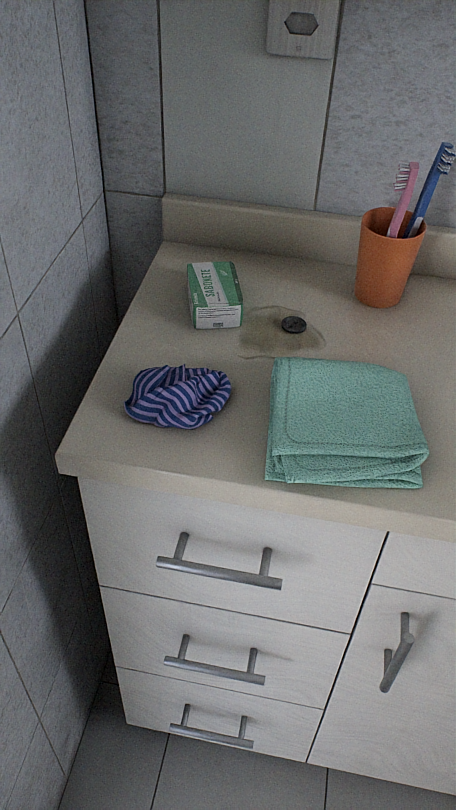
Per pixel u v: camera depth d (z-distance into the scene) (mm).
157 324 771
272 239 872
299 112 774
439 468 628
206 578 758
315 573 708
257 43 732
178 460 624
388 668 743
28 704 920
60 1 678
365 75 733
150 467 617
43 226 723
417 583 685
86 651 1178
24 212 673
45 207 721
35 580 870
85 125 795
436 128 757
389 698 883
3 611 781
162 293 815
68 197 779
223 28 728
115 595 829
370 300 801
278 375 657
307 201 849
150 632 883
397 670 732
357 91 746
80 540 1038
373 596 718
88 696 1243
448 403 691
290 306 804
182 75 771
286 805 1169
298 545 678
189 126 811
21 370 726
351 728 976
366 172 808
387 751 1010
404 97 741
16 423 734
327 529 650
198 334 760
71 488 955
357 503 596
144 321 774
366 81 737
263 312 794
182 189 871
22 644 860
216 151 826
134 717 1119
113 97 804
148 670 971
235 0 707
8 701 843
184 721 1011
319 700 929
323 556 683
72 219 801
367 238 751
